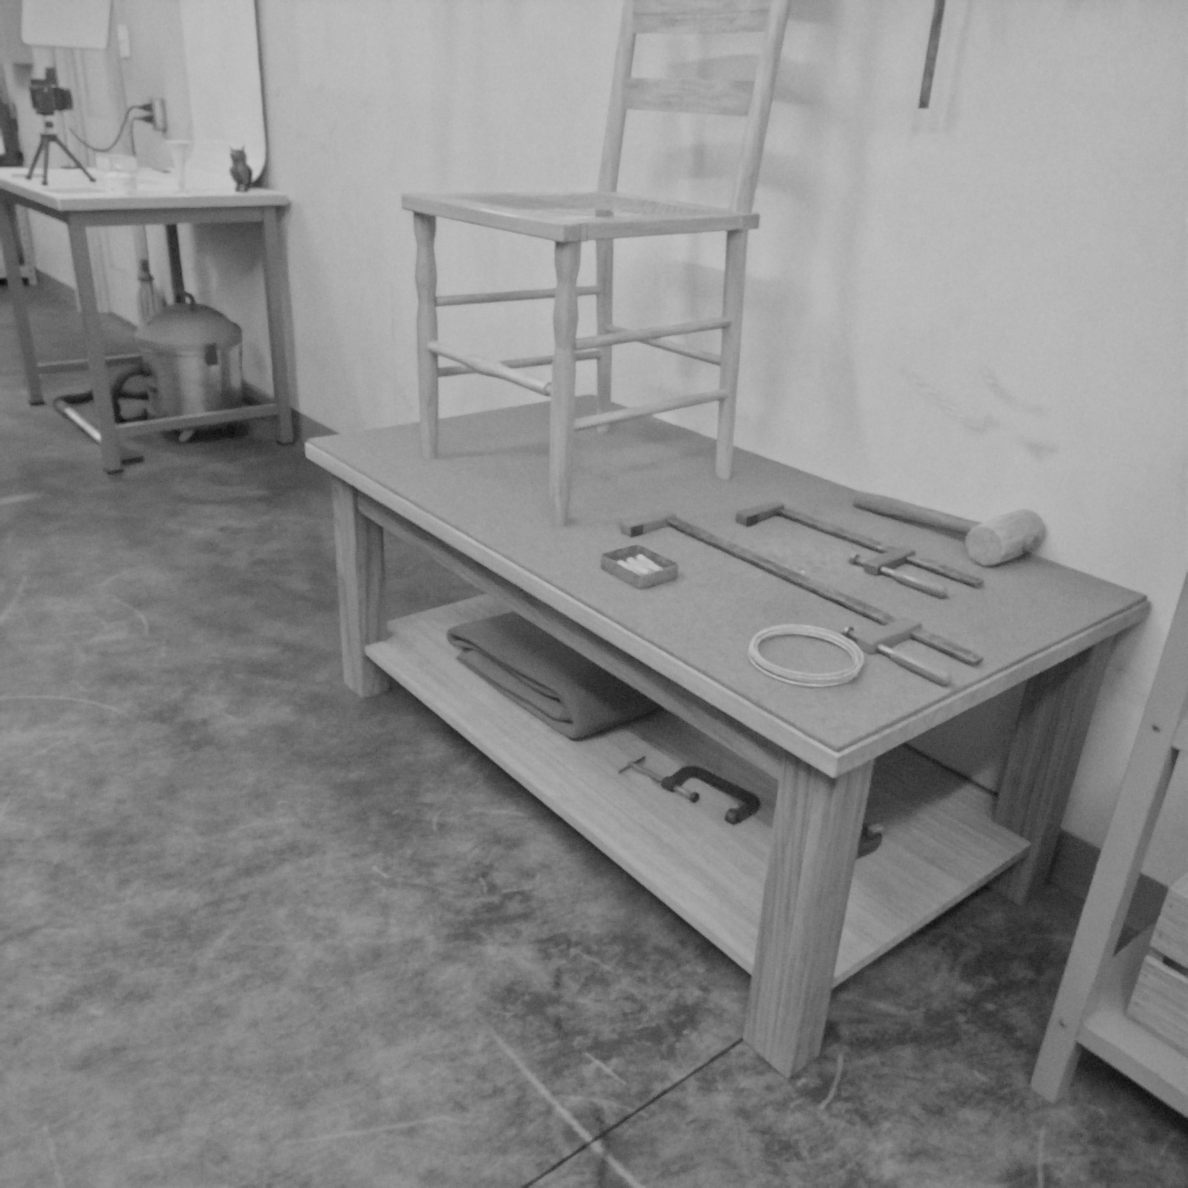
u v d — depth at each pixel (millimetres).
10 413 3797
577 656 1922
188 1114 1269
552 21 2178
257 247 3583
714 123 1907
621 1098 1315
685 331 1668
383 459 1877
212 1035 1375
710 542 1568
